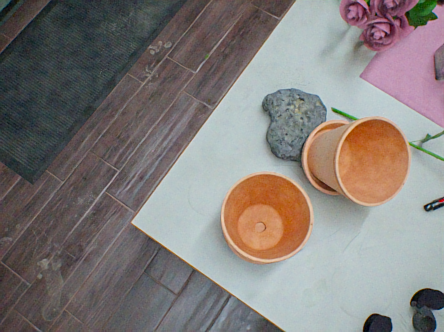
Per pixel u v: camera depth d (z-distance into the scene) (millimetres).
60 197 1666
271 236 712
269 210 726
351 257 711
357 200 615
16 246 1610
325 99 803
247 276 705
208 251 720
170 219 738
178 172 765
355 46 837
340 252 714
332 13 863
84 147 1730
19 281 1570
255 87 814
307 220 613
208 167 766
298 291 696
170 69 1833
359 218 731
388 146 665
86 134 1747
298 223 648
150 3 1938
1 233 1627
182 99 1787
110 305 1536
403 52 830
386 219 729
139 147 1724
